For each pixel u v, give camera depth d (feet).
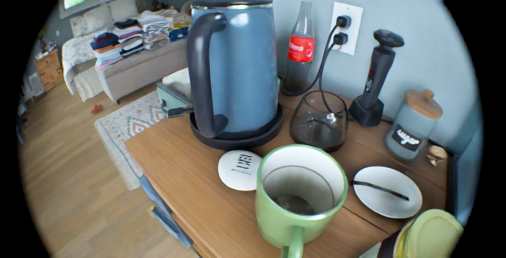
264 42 0.827
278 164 0.702
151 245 3.119
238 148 1.053
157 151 1.063
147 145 1.098
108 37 5.534
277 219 0.516
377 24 1.134
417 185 0.864
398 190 0.840
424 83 1.088
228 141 1.024
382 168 0.939
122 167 4.465
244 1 0.689
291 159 0.704
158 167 0.977
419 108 0.804
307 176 0.743
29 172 3.941
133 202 3.773
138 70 6.664
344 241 0.691
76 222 3.186
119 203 3.715
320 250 0.672
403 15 0.966
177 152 1.061
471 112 0.862
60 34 8.339
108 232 3.178
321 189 0.711
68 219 3.189
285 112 1.354
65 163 4.421
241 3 0.688
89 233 3.071
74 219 3.228
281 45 1.788
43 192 3.552
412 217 0.729
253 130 1.050
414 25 0.946
